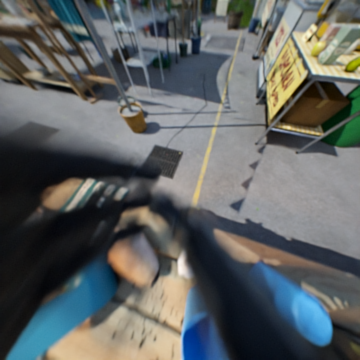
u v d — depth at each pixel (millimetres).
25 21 1216
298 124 1155
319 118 1060
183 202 1064
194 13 4421
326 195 1089
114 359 184
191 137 1473
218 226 963
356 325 200
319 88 1014
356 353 148
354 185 1137
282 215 1003
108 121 1638
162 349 189
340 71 731
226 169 1236
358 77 690
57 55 2920
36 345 136
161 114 1710
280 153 1338
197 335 172
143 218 288
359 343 158
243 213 1013
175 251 52
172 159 1303
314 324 136
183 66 2548
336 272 235
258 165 1259
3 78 2180
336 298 216
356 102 1103
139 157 1321
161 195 75
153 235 269
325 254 865
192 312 152
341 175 1193
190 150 1368
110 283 196
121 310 210
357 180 1164
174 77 2292
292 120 1135
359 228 950
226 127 1562
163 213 62
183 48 2653
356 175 1192
